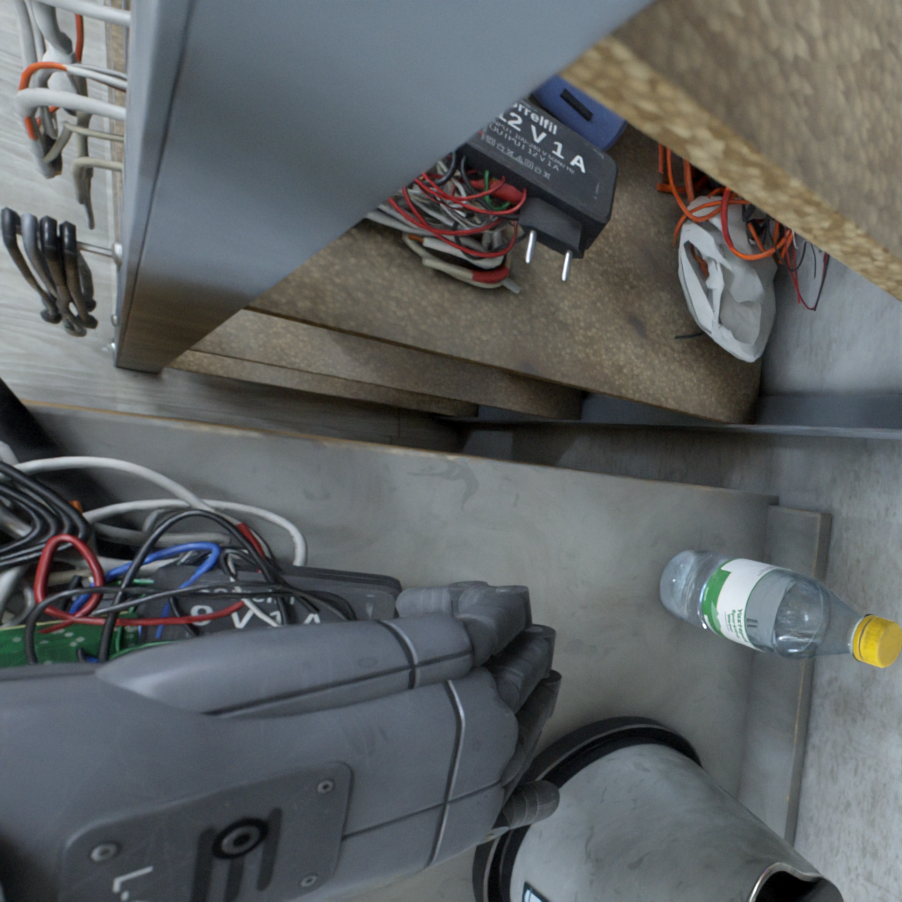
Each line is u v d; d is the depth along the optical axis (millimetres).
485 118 96
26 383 720
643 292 456
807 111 110
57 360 734
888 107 127
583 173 319
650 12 84
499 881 395
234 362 768
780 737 549
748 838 363
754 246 483
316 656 129
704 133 99
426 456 331
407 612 195
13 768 93
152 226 174
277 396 894
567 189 311
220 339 518
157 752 106
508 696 168
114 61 450
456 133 102
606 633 441
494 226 310
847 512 516
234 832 114
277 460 284
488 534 364
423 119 99
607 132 374
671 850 348
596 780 399
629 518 439
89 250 287
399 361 620
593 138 378
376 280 330
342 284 319
